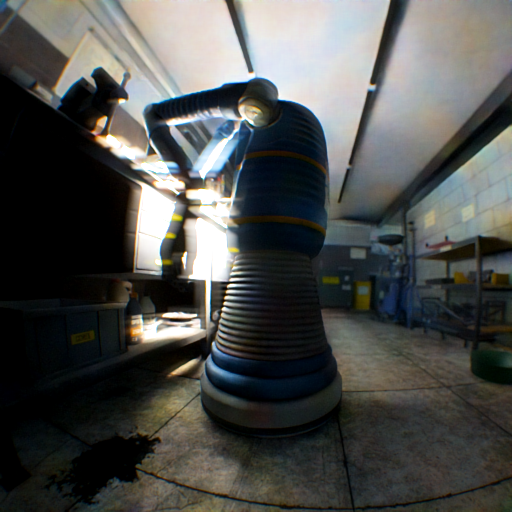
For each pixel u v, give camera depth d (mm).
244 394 598
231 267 1669
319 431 632
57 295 776
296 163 626
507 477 310
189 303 2239
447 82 1267
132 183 620
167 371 1023
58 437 362
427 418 654
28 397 266
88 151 397
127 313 773
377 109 1837
